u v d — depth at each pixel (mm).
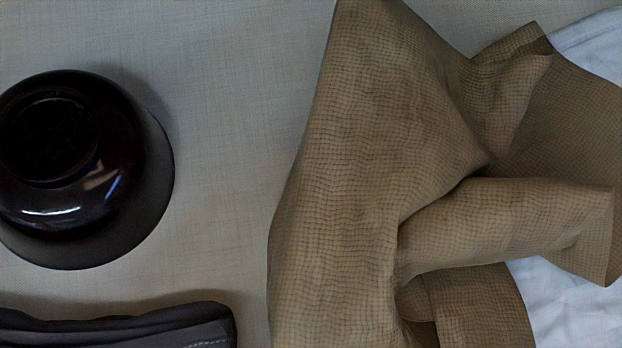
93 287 527
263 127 561
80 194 487
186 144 558
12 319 492
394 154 437
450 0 592
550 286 525
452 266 463
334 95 462
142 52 580
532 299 522
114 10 591
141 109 519
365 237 427
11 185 488
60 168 488
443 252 443
